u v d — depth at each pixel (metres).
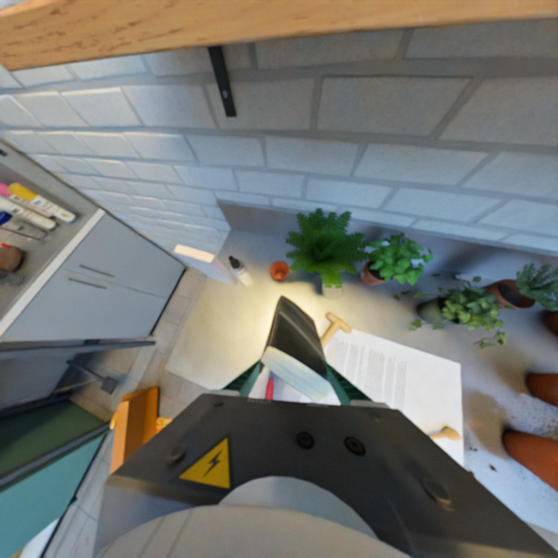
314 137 0.277
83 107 0.339
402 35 0.164
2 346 0.914
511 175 0.243
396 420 0.067
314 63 0.199
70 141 0.445
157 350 1.333
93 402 1.225
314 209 0.433
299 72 0.211
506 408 0.340
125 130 0.367
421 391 0.368
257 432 0.061
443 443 0.330
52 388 1.178
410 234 0.389
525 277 0.318
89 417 1.154
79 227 0.749
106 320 0.970
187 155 0.384
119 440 0.784
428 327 0.420
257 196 0.450
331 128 0.256
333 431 0.061
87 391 1.261
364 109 0.224
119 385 1.255
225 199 0.500
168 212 0.683
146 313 1.239
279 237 0.583
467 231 0.355
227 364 0.437
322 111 0.240
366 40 0.173
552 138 0.197
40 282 0.672
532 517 0.279
